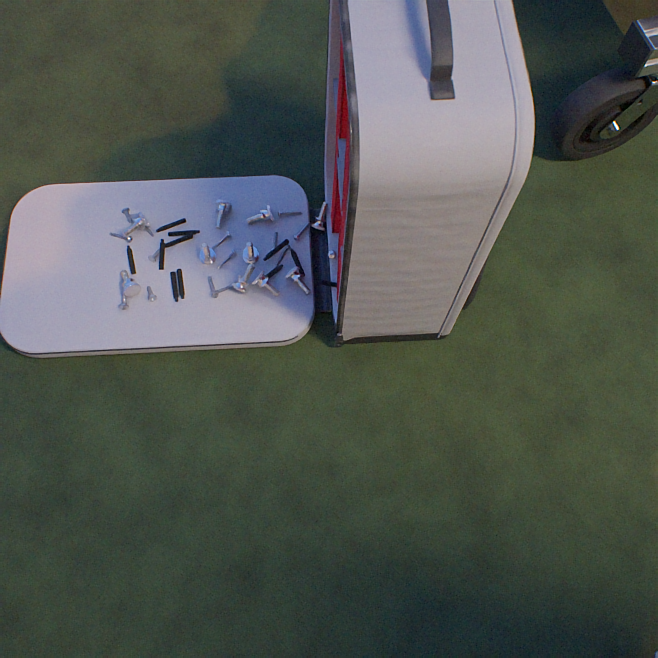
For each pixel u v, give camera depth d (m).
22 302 0.762
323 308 0.785
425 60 0.483
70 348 0.743
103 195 0.816
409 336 0.760
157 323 0.755
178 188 0.821
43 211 0.805
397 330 0.737
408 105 0.470
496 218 0.541
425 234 0.553
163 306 0.762
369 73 0.480
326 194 0.820
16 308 0.760
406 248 0.573
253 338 0.751
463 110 0.471
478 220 0.541
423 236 0.556
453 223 0.541
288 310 0.763
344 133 0.641
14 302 0.762
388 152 0.474
